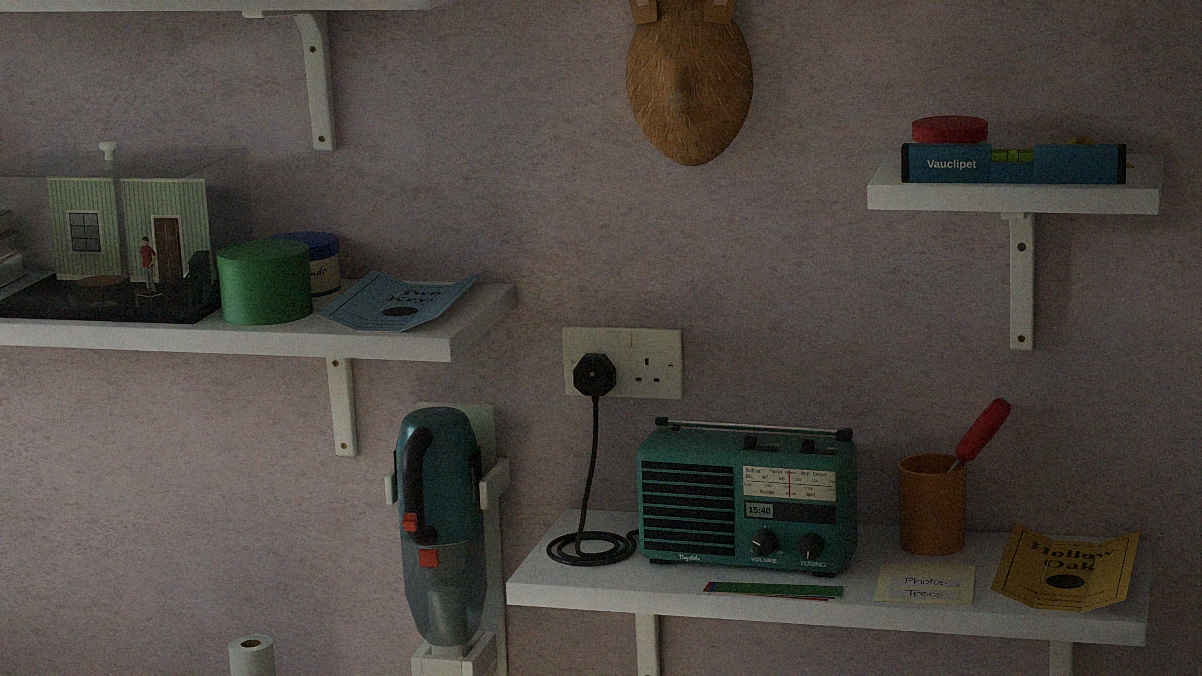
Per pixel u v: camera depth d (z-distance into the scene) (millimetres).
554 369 2727
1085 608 2396
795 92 2560
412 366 2774
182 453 2891
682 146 2571
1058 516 2613
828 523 2489
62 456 2938
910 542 2574
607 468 2744
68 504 2955
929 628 2423
